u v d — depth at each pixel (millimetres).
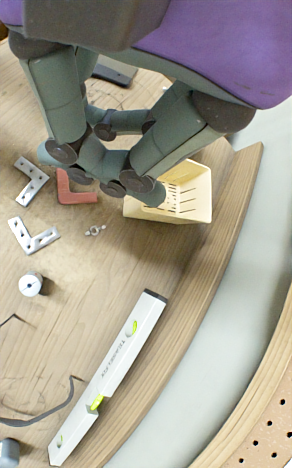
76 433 222
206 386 210
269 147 380
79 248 288
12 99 224
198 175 324
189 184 346
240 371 188
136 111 90
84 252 291
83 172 87
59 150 72
